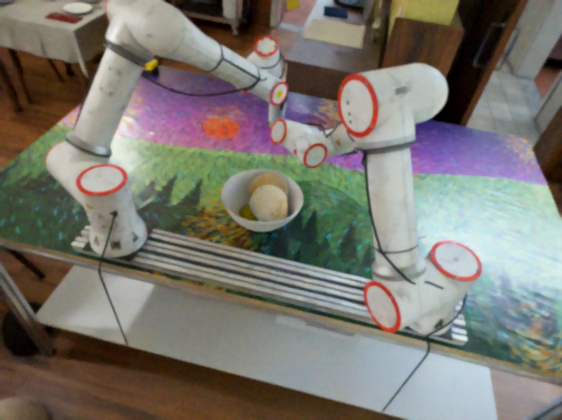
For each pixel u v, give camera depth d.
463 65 2.444
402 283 0.801
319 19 2.478
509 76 4.406
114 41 0.922
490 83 4.224
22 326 1.660
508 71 4.503
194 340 1.605
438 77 0.747
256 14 4.663
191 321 1.663
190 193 1.308
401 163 0.747
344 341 1.670
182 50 0.897
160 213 1.230
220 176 1.385
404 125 0.719
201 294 1.106
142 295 1.726
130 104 1.651
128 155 1.414
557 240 1.330
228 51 1.009
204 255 1.094
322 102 1.831
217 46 0.968
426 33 1.733
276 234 1.218
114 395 1.644
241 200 1.284
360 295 1.060
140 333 1.603
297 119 1.703
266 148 1.530
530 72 4.354
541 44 4.148
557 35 4.063
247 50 4.188
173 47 0.888
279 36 4.548
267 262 1.100
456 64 2.651
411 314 0.813
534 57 4.245
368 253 1.202
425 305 0.828
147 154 1.429
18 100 3.089
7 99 3.083
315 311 1.039
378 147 0.729
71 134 0.999
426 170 1.536
